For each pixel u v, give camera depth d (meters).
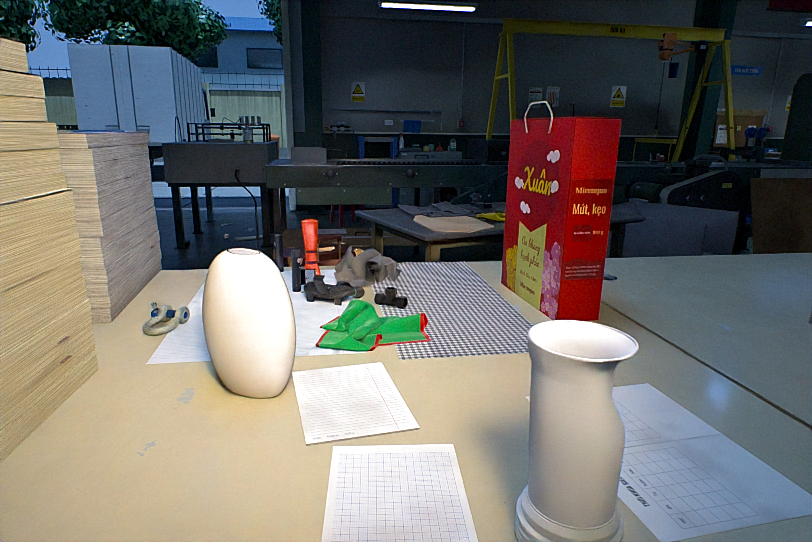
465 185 4.312
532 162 1.331
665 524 0.608
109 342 1.104
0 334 0.708
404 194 7.675
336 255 2.394
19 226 0.750
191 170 5.194
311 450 0.742
